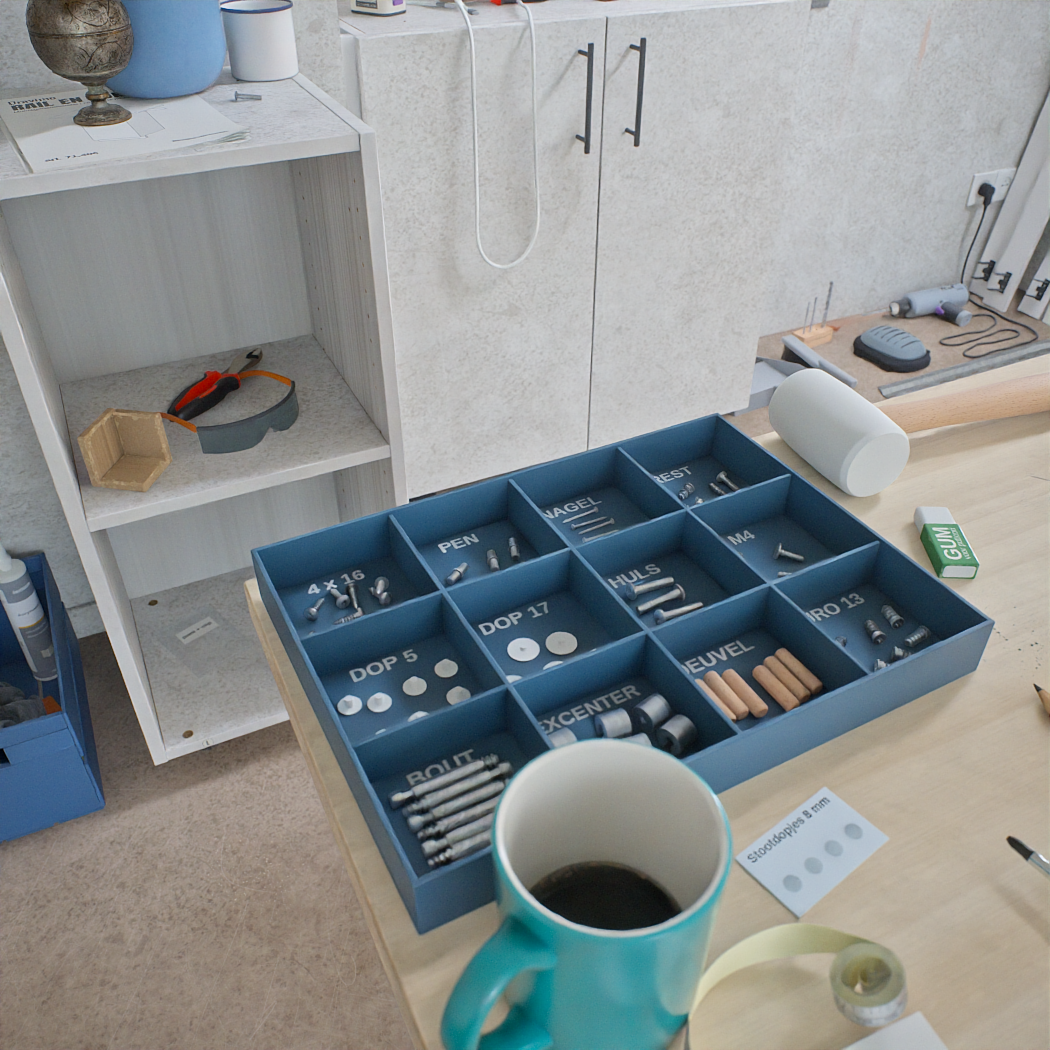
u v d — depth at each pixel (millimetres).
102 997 1153
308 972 1180
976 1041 360
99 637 1647
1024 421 717
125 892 1265
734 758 437
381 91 1398
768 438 697
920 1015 365
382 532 570
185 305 1366
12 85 1180
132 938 1214
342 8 1526
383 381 1167
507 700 462
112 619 1180
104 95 1007
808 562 578
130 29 979
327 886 1273
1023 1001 371
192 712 1395
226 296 1385
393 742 439
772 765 459
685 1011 345
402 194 1498
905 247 2622
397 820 433
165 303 1352
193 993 1158
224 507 1574
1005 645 528
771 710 485
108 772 1420
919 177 2504
